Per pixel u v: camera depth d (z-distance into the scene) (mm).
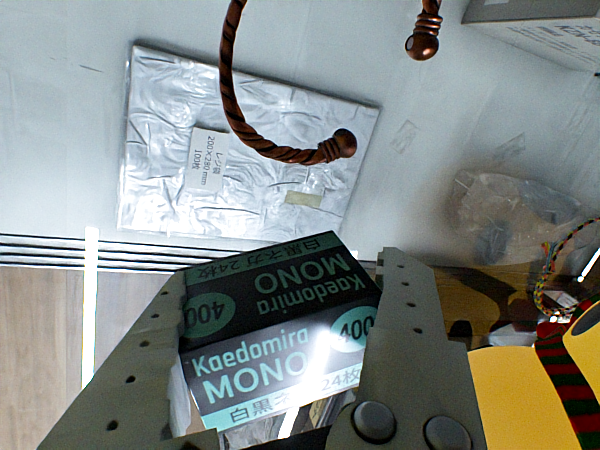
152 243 446
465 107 486
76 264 434
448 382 57
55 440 58
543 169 584
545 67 494
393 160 492
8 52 321
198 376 88
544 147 562
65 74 341
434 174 524
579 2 305
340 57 408
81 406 64
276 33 377
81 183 390
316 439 56
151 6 336
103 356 1222
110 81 354
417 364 60
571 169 603
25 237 398
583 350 138
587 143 586
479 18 404
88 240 424
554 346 145
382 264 113
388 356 61
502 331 667
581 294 747
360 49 410
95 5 324
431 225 569
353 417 52
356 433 50
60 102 350
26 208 385
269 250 116
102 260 438
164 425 61
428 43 94
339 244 115
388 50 420
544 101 521
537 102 518
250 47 376
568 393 126
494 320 698
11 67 327
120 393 67
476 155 530
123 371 72
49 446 58
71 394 1257
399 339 65
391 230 549
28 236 401
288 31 380
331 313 92
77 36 330
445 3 414
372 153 477
